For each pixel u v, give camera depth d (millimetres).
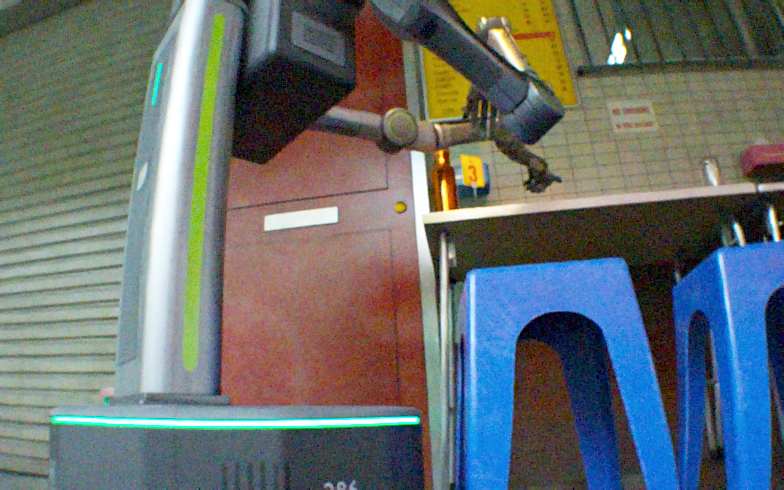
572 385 1025
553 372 1742
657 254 1670
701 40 1984
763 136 1851
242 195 2094
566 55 2087
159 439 512
